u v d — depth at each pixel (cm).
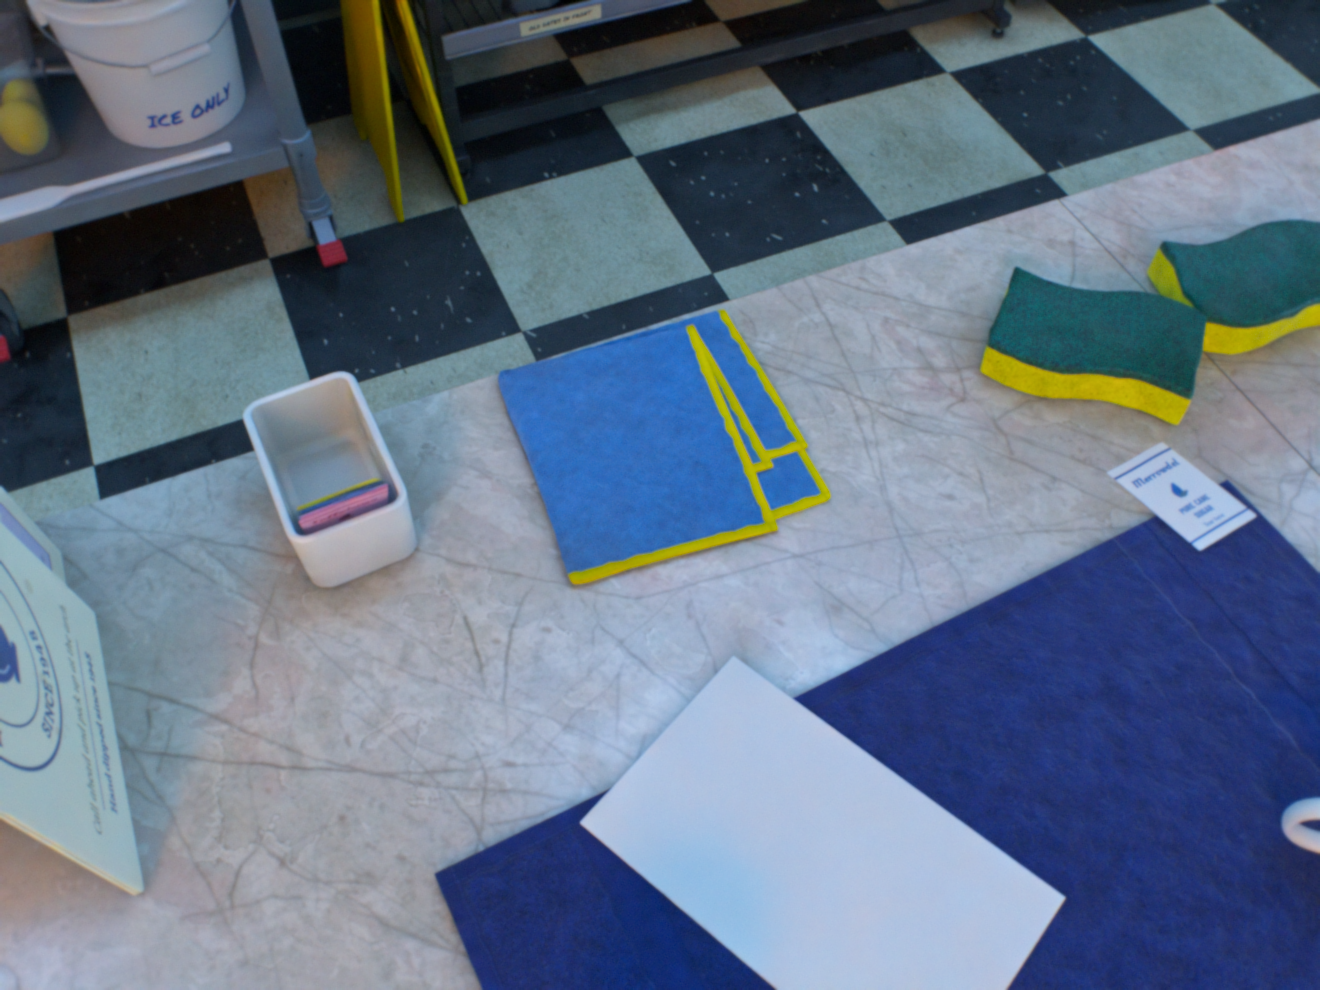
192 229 183.0
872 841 47.9
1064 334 62.0
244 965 45.3
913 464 60.1
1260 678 52.5
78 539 57.1
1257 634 53.8
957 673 52.6
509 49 211.9
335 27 216.2
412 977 45.1
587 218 184.6
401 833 48.5
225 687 52.4
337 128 198.1
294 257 179.2
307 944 45.8
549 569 56.3
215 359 166.6
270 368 165.6
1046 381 61.7
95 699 50.3
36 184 153.6
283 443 58.9
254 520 57.9
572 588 55.6
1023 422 61.8
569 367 62.6
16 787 39.9
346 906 46.7
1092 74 208.6
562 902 46.5
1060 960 45.2
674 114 200.6
